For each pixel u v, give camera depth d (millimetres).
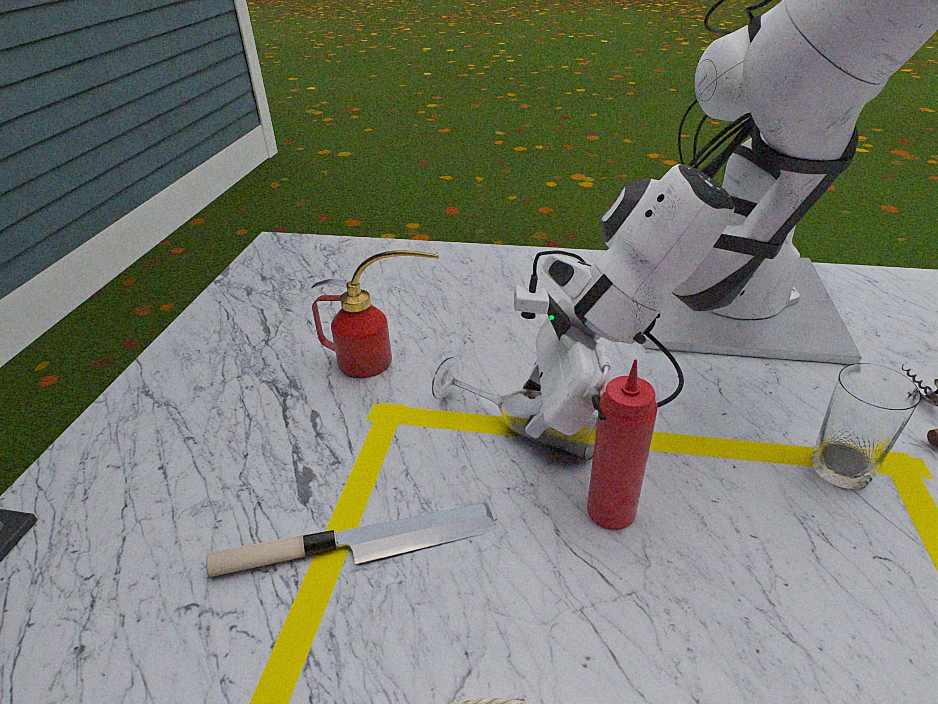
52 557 651
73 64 2384
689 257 617
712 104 780
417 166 3676
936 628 565
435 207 3196
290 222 3096
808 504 681
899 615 576
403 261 1151
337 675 545
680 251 612
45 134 2283
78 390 2077
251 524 679
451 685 536
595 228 2955
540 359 756
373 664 553
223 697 533
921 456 733
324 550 640
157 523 683
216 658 560
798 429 775
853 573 612
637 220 628
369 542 647
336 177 3569
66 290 2440
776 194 628
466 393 846
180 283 2636
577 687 532
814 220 2967
